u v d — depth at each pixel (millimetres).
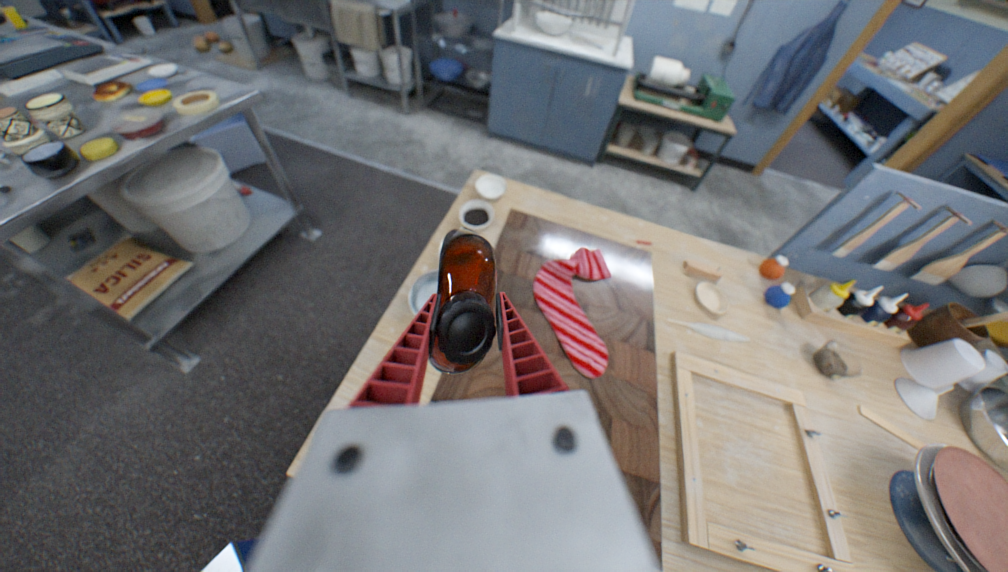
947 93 2391
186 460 899
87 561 689
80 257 1117
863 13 1797
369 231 1677
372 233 1671
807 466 489
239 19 2487
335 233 1635
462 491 62
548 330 632
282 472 926
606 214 914
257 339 1202
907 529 433
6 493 735
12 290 1140
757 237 2057
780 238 2079
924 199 624
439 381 536
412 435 73
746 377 588
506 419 80
